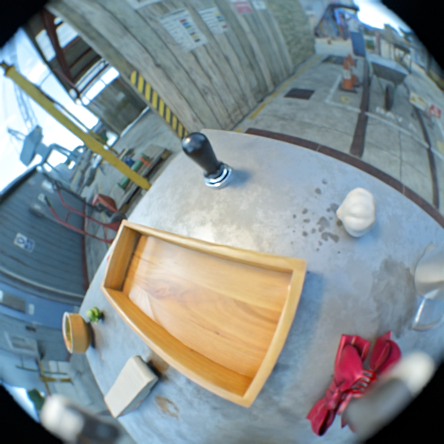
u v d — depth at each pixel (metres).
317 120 1.223
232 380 0.098
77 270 2.008
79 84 2.507
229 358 0.128
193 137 0.185
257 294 0.151
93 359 0.224
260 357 0.115
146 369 0.143
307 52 1.861
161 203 0.318
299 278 0.105
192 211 0.264
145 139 3.391
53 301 1.206
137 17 0.406
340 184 0.160
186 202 0.281
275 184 0.210
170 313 0.187
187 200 0.282
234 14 0.737
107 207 2.289
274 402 0.080
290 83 1.758
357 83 1.069
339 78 1.317
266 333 0.127
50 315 1.179
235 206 0.227
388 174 0.674
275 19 0.942
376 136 0.806
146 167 2.147
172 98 1.111
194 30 0.749
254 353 0.120
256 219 0.202
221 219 0.229
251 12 0.761
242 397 0.072
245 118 1.774
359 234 0.111
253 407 0.085
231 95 1.459
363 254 0.116
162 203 0.316
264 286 0.151
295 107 1.454
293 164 0.208
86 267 2.266
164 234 0.196
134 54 0.664
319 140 1.127
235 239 0.205
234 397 0.074
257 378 0.078
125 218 1.947
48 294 1.129
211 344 0.145
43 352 0.966
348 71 0.900
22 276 0.841
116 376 0.175
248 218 0.208
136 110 5.881
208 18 0.691
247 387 0.088
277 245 0.174
